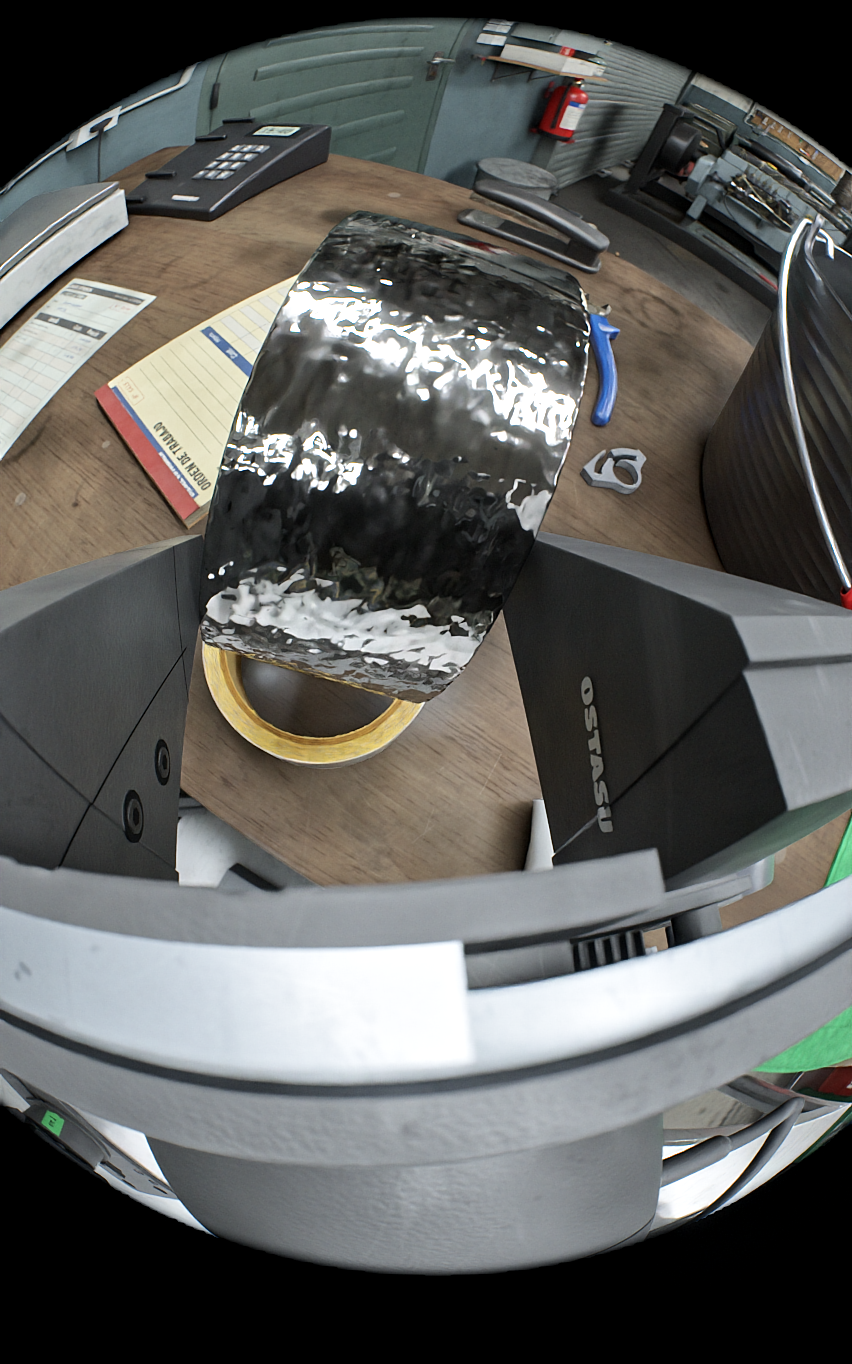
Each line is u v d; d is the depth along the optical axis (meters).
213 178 0.377
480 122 1.173
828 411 0.202
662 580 0.066
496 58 0.724
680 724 0.058
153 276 0.365
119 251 0.373
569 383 0.096
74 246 0.326
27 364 0.325
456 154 1.293
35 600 0.054
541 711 0.106
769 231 1.763
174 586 0.102
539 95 1.162
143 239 0.381
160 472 0.306
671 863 0.059
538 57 0.669
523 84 1.020
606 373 0.381
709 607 0.052
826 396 0.200
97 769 0.062
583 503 0.359
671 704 0.060
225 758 0.284
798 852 0.321
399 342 0.089
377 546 0.101
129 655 0.077
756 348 0.284
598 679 0.080
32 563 0.290
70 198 0.283
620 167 2.363
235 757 0.286
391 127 0.937
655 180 2.162
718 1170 0.208
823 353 0.189
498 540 0.102
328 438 0.091
